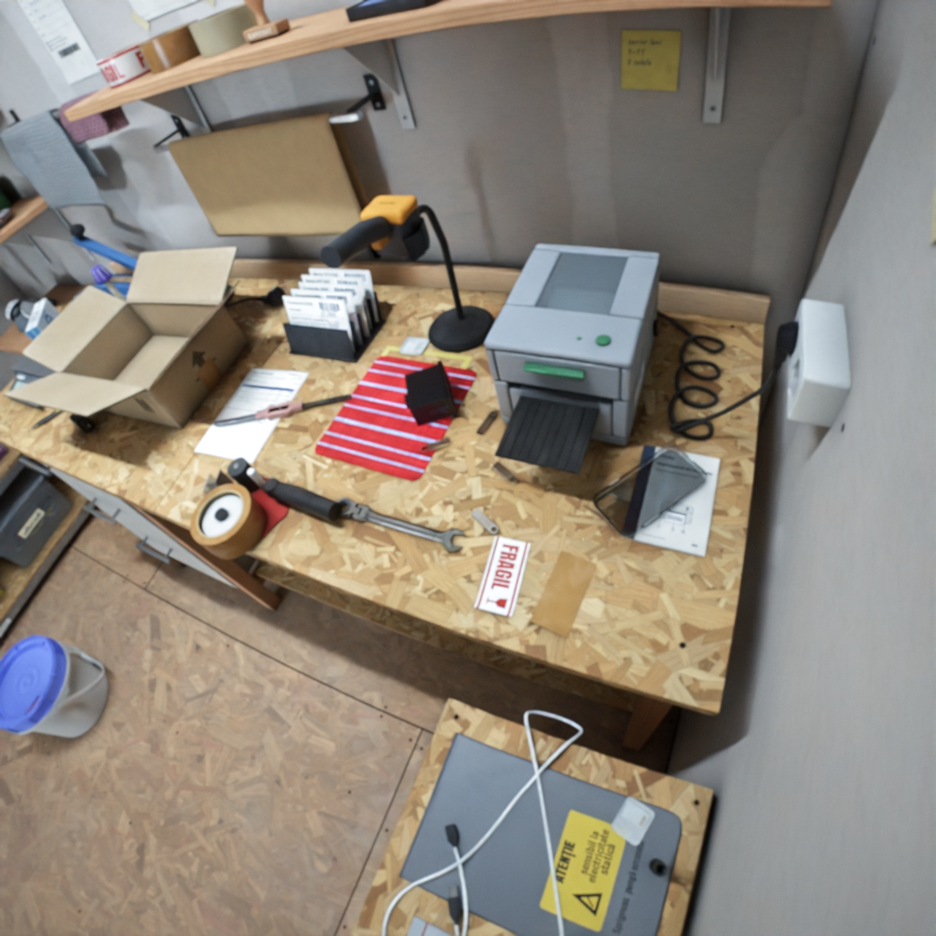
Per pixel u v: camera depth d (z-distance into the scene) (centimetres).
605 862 56.1
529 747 66.1
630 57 60.3
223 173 90.7
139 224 127.3
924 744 20.9
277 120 79.1
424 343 94.9
